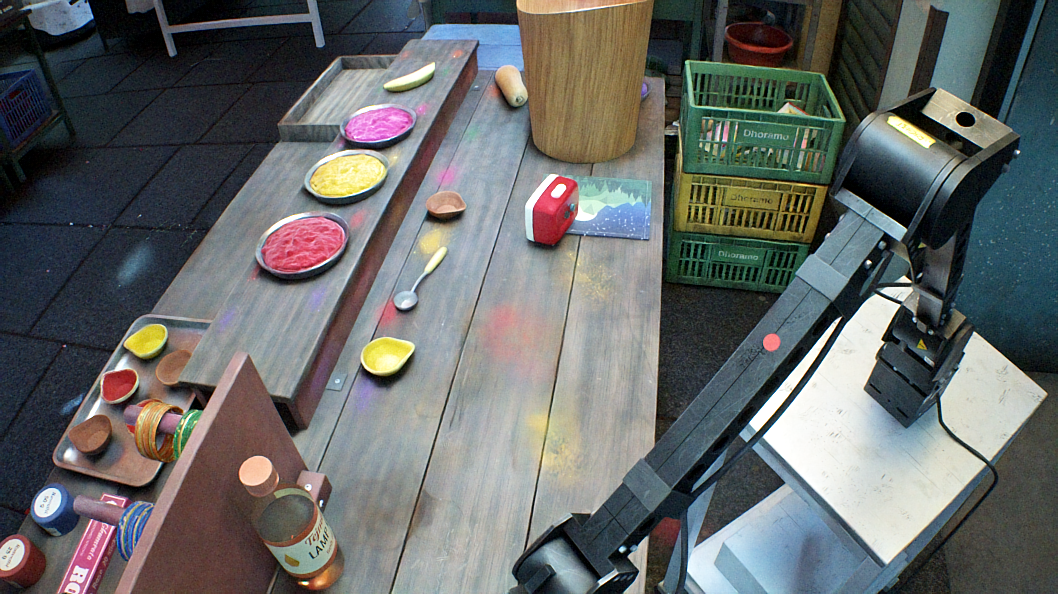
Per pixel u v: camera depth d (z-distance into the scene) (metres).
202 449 0.575
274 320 0.893
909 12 1.296
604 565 0.473
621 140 1.276
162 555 0.512
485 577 0.719
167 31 3.626
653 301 1.016
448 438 0.853
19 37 4.797
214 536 0.596
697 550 1.263
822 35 2.357
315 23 3.481
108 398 0.886
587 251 1.103
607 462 0.820
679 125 2.010
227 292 1.065
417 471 0.819
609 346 0.955
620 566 0.475
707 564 1.240
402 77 1.343
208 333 0.880
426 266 1.068
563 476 0.809
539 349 0.956
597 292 1.034
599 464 0.819
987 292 1.625
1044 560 1.366
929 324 0.695
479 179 1.261
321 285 0.940
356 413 0.885
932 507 0.734
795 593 1.086
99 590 0.692
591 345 0.957
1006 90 1.192
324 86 1.552
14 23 2.568
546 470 0.816
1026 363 1.778
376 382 0.922
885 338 0.763
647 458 0.478
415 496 0.794
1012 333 1.707
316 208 1.074
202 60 3.673
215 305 1.044
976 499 1.514
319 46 3.584
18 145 2.813
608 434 0.850
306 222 1.010
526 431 0.858
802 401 0.861
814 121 1.646
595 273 1.064
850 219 0.436
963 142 0.442
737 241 1.962
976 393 0.851
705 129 1.713
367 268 1.033
